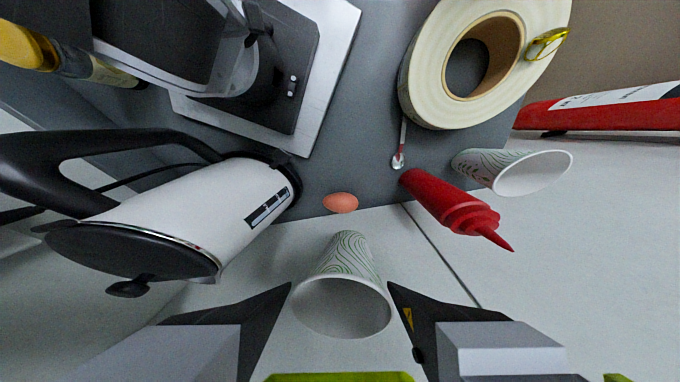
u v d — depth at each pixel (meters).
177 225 0.116
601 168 0.275
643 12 0.371
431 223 0.256
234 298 0.218
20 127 0.169
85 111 0.207
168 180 0.274
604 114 0.334
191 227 0.121
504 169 0.169
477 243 0.200
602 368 0.097
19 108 0.165
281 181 0.244
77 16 0.056
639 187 0.217
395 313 0.153
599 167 0.278
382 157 0.264
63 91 0.195
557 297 0.133
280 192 0.234
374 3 0.152
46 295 0.157
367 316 0.120
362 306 0.131
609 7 0.411
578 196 0.229
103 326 0.182
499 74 0.168
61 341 0.157
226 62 0.116
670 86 0.273
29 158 0.088
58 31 0.056
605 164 0.282
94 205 0.105
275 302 0.085
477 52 0.175
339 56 0.169
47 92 0.184
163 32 0.068
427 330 0.062
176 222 0.117
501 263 0.170
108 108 0.218
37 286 0.154
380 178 0.294
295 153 0.248
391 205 0.339
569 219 0.199
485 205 0.151
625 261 0.144
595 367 0.098
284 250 0.289
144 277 0.121
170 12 0.065
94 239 0.096
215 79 0.123
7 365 0.134
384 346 0.133
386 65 0.183
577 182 0.257
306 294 0.128
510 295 0.143
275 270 0.247
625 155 0.291
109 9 0.059
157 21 0.065
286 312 0.181
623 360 0.098
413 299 0.079
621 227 0.173
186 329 0.053
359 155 0.262
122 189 0.228
